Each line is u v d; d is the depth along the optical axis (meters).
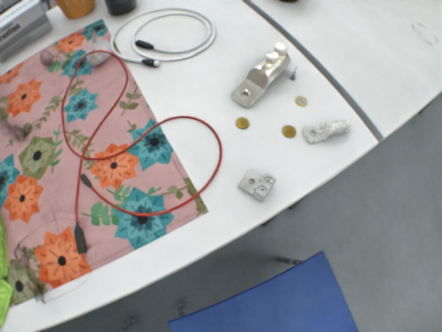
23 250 0.349
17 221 0.367
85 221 0.372
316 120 0.445
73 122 0.441
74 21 0.570
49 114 0.450
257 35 0.530
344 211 1.131
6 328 0.292
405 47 0.556
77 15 0.562
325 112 0.452
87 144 0.416
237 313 0.569
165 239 0.366
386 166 1.221
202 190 0.390
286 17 0.563
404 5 0.671
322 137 0.426
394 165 1.224
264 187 0.376
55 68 0.499
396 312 0.924
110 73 0.485
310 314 0.562
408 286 0.970
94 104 0.456
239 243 1.082
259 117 0.445
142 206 0.384
